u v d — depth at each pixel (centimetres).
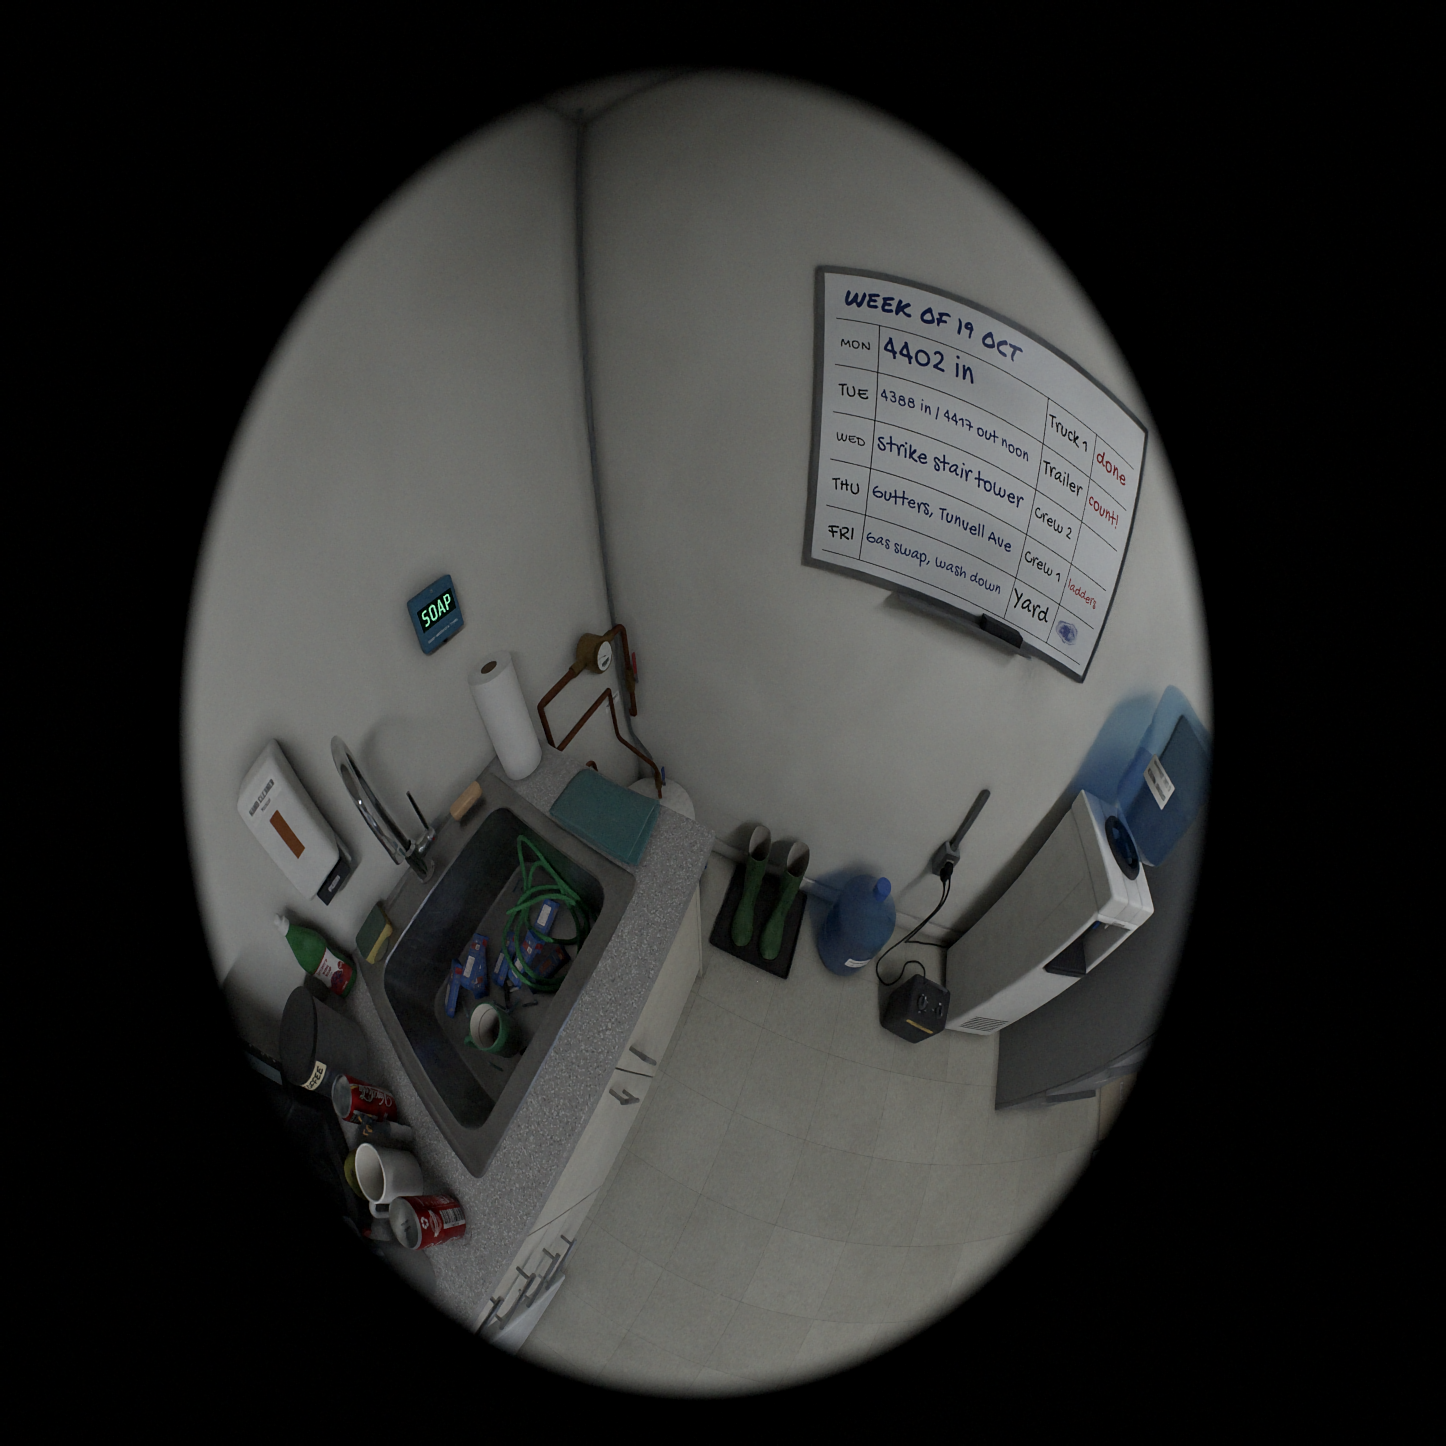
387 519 37.4
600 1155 53.2
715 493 77.5
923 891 111.1
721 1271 46.4
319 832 28.7
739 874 153.8
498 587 67.7
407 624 47.7
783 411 59.4
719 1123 85.5
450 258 22.7
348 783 26.8
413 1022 38.1
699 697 116.8
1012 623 53.0
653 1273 45.6
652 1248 52.7
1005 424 34.2
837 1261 42.1
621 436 78.5
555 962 59.3
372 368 22.2
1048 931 52.0
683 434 72.0
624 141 23.1
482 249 27.0
